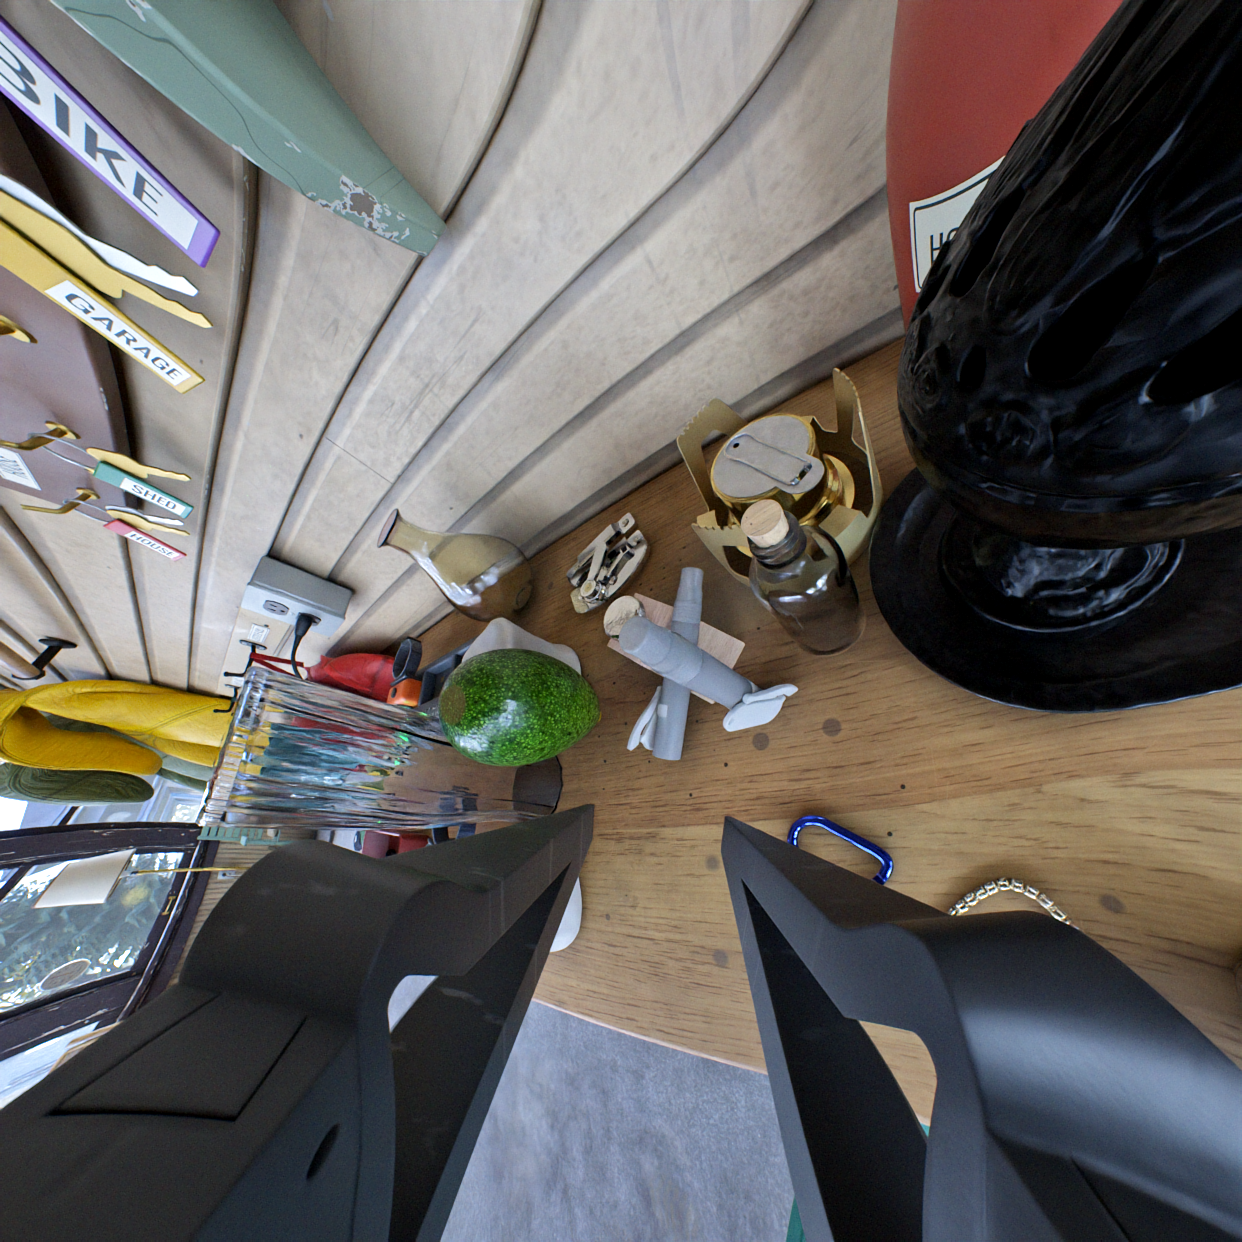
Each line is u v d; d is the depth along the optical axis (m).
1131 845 0.106
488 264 0.196
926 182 0.118
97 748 0.693
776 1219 0.660
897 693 0.172
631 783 0.251
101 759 0.683
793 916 0.055
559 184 0.165
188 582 0.433
